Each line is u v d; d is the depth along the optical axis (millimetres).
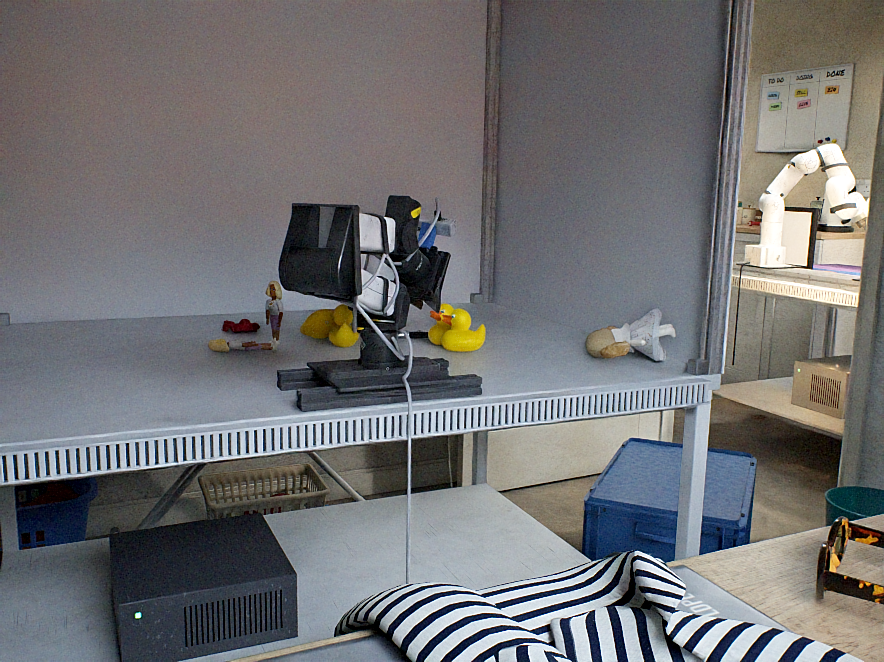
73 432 1169
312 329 1847
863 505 2427
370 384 1321
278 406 1320
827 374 3339
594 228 1964
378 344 1379
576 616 738
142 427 1198
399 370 1396
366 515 2280
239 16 2067
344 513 2291
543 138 2148
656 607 690
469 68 2334
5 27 1872
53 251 1990
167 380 1471
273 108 2138
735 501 2193
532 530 2204
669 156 1708
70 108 1952
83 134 1972
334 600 1821
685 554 1665
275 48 2115
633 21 1789
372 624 762
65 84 1939
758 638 633
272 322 1799
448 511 2318
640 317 1824
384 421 1306
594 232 1965
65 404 1308
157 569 1655
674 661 648
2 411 1264
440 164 2349
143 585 1590
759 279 3341
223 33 2059
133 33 1978
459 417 1357
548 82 2111
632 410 1496
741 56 1498
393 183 2303
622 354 1675
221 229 2138
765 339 4392
